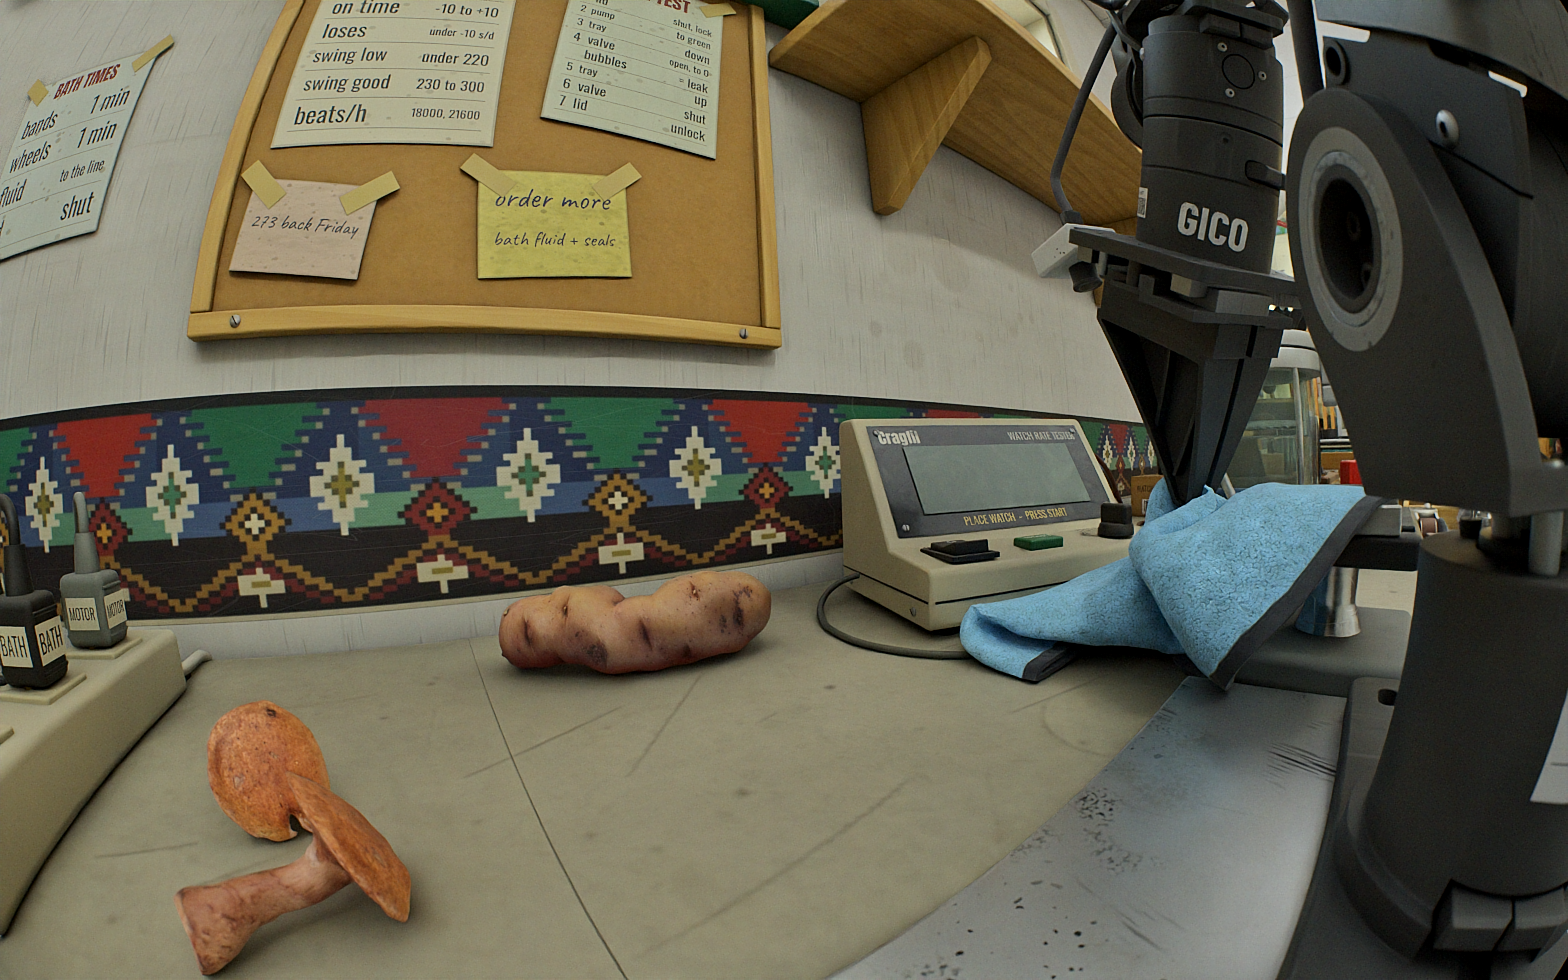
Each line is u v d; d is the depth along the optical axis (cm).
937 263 54.2
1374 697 8.9
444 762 15.2
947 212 55.7
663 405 37.6
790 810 13.6
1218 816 8.5
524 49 29.6
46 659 6.3
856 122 48.3
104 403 16.4
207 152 18.6
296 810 9.5
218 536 21.5
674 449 38.1
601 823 12.8
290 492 24.3
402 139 25.7
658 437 37.4
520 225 30.6
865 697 21.2
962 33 36.2
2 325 9.4
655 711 20.5
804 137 44.6
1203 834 8.1
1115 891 7.4
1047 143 52.8
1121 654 22.1
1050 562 28.7
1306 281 6.9
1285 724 11.0
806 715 19.9
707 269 38.3
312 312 23.5
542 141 31.1
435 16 25.3
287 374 24.0
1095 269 24.9
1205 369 16.9
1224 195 14.2
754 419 41.7
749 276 40.2
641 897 10.0
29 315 11.2
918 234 52.7
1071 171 58.5
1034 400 64.4
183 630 19.7
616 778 15.3
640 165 35.1
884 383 49.4
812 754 16.8
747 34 39.9
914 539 32.6
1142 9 14.3
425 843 10.8
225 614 21.5
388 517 27.7
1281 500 14.3
